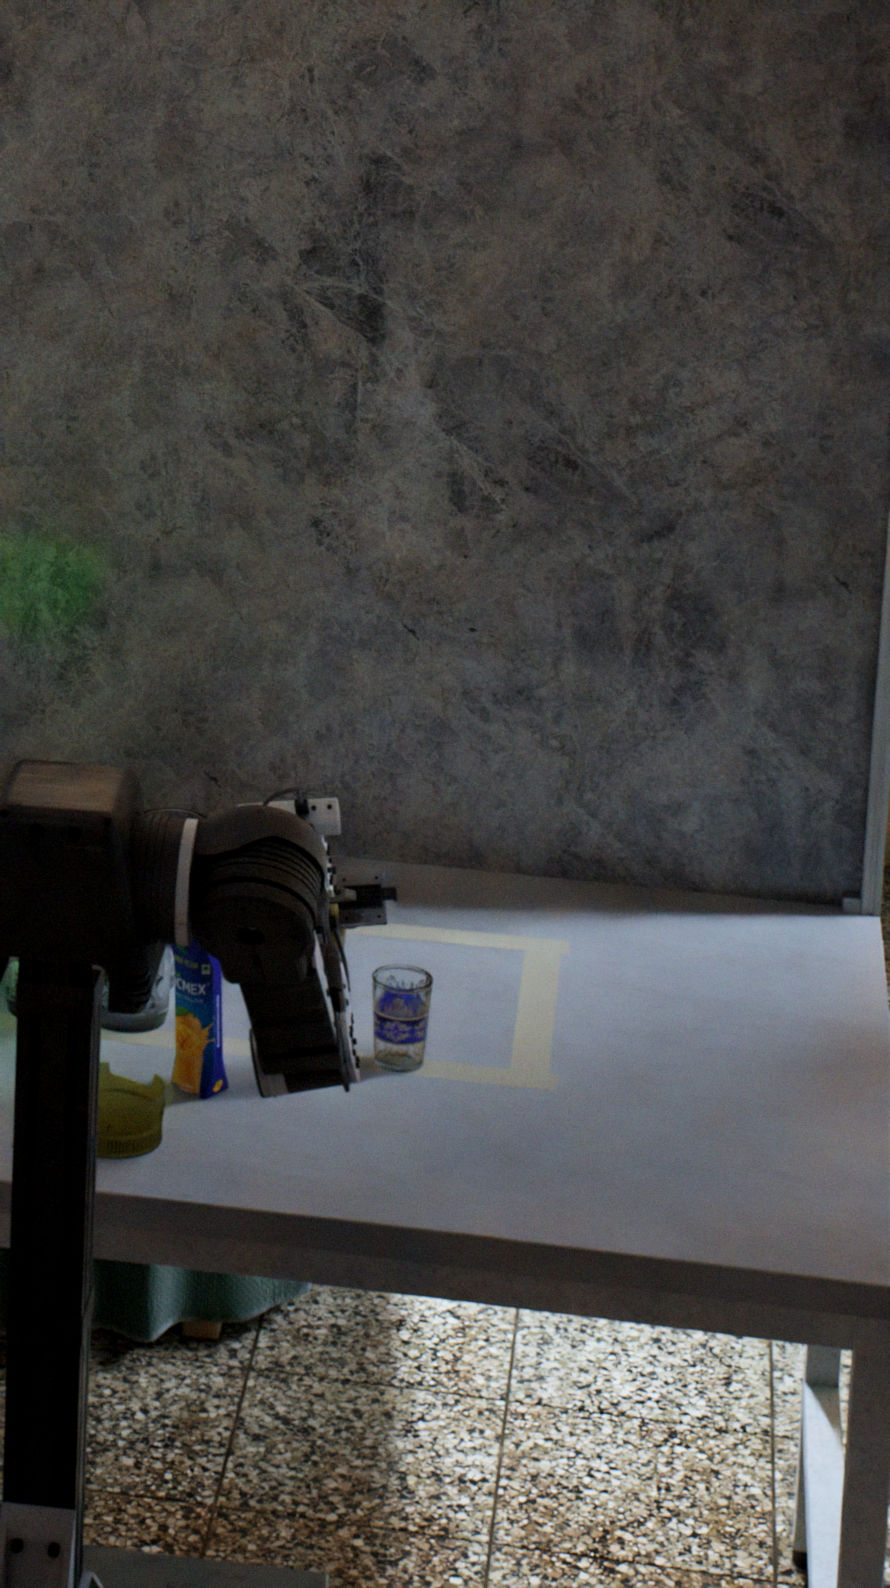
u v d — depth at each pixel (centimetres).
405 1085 362.5
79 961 295.5
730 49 394.3
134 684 419.3
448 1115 356.5
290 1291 465.1
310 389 409.2
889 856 619.2
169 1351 460.4
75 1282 304.0
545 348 403.8
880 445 399.3
